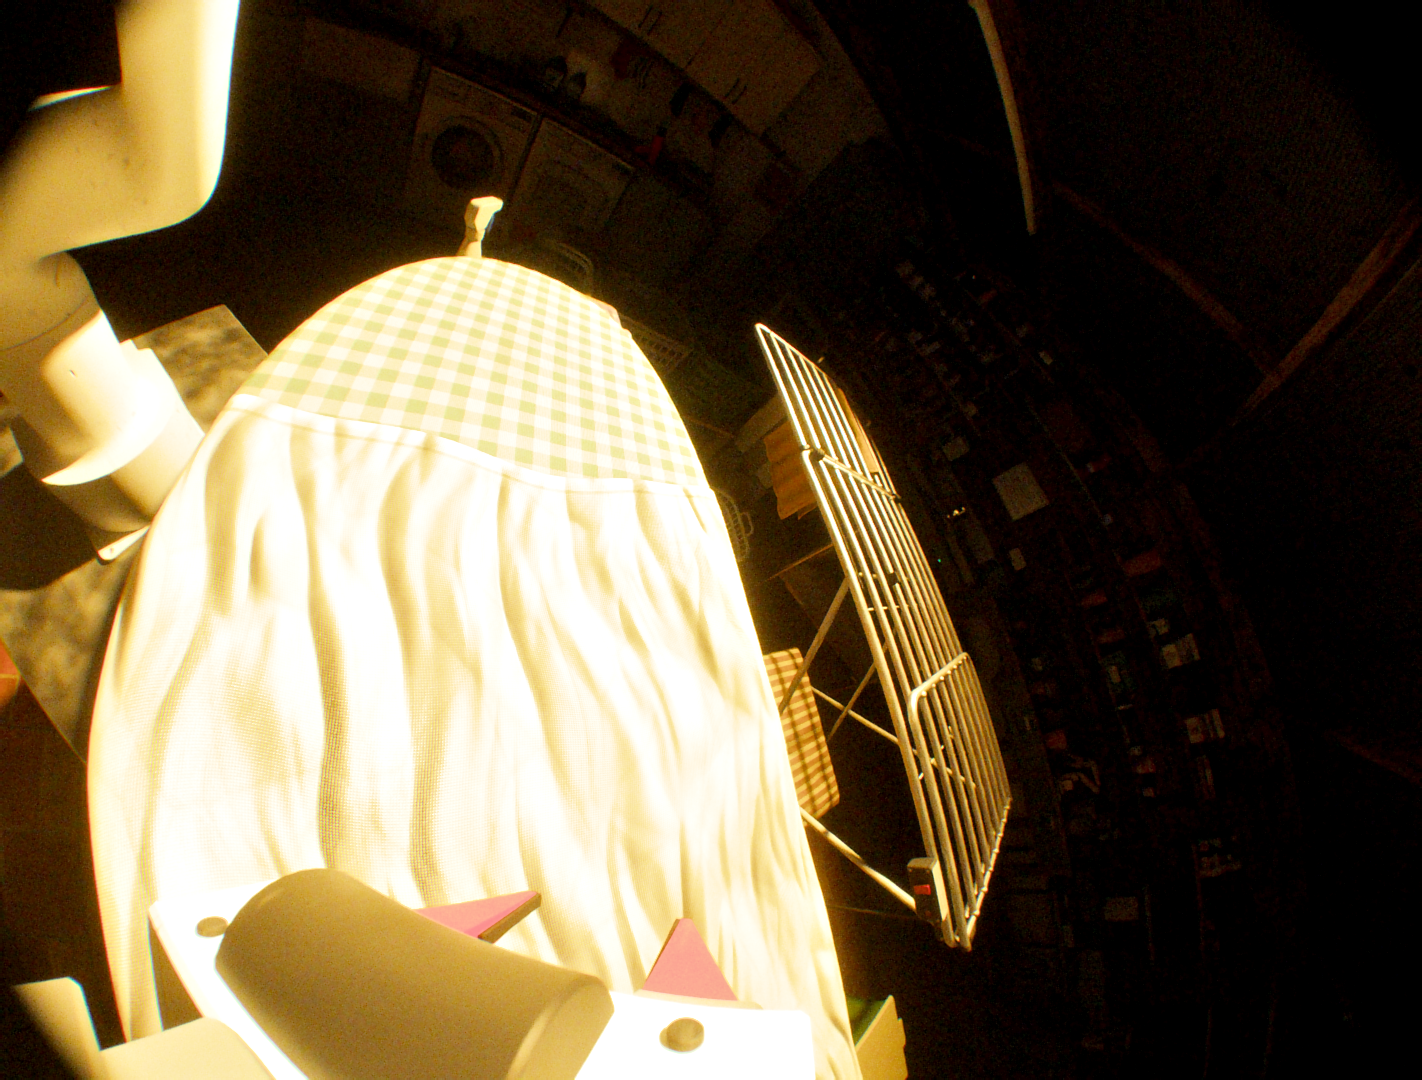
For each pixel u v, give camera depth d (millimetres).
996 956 1271
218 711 71
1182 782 1008
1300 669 532
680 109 1303
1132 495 1408
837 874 1286
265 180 692
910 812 1832
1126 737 1223
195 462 85
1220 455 807
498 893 112
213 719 69
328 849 80
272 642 96
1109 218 706
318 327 147
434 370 199
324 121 630
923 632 687
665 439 331
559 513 221
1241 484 732
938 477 2427
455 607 158
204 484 86
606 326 356
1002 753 1895
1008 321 1932
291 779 83
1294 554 521
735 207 2127
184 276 449
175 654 63
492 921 72
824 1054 138
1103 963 975
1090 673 1549
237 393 107
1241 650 873
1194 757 921
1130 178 503
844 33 858
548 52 942
